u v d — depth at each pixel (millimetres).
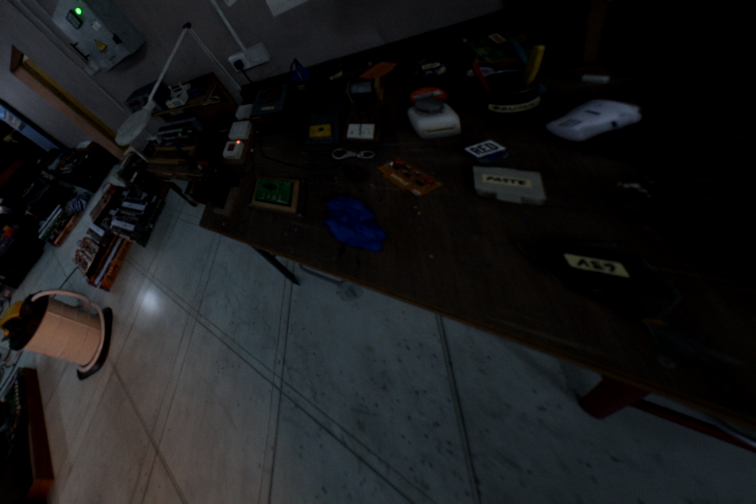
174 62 1291
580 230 320
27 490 1158
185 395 1048
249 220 665
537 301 305
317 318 942
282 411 833
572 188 348
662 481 458
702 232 269
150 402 1118
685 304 250
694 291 252
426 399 673
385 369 754
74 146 4826
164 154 1586
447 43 642
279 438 796
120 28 1161
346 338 854
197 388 1038
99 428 1185
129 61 1495
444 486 580
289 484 722
